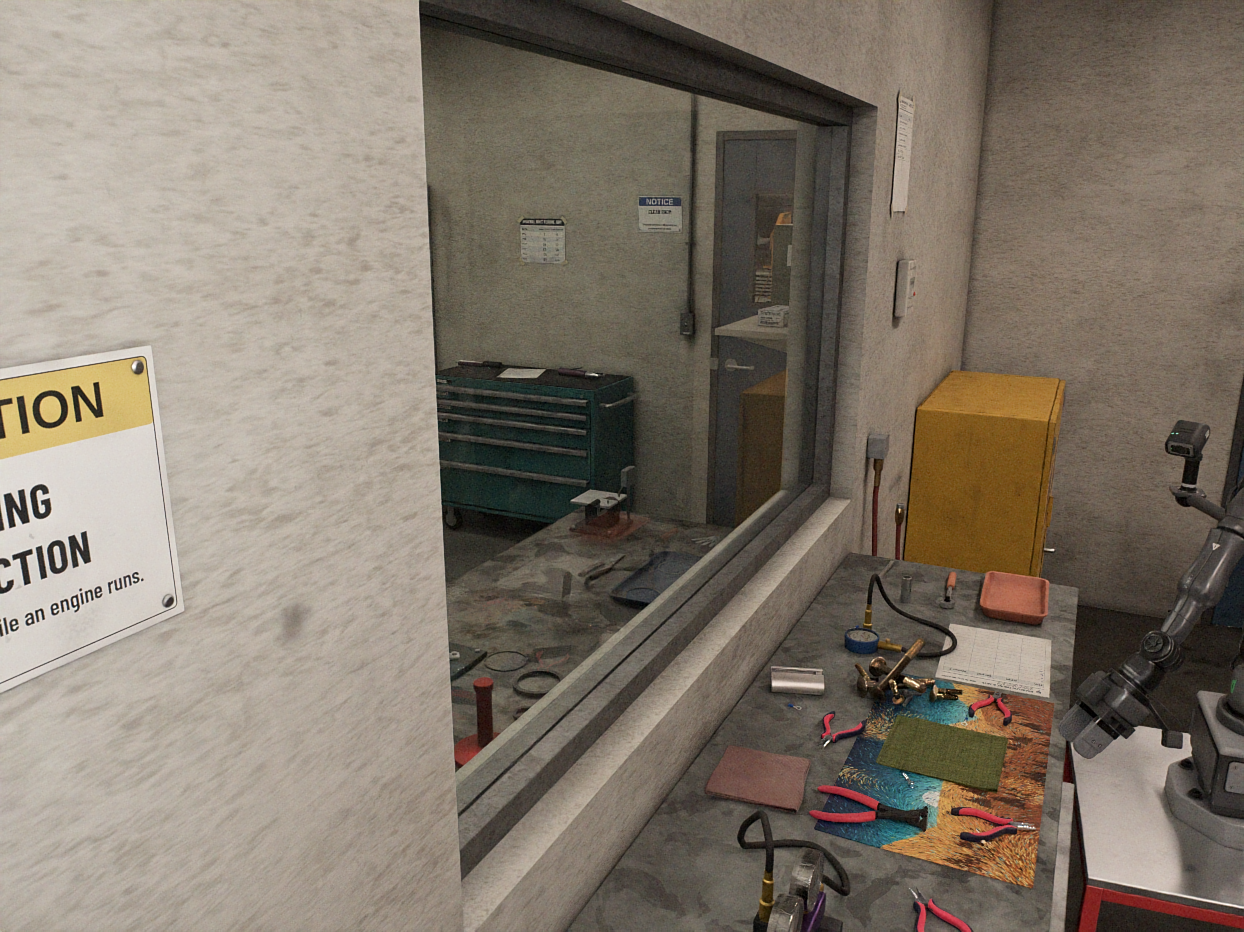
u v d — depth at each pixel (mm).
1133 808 1674
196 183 622
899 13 2444
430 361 869
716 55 1529
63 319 551
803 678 1885
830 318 2473
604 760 1391
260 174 668
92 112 551
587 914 1298
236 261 659
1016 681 1934
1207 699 1692
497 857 1182
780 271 3326
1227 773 1552
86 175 553
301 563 751
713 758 1666
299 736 772
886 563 2565
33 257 530
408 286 828
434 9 925
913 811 1487
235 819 719
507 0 1009
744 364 4978
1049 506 3702
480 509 5324
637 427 5333
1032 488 3311
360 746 843
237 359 670
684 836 1460
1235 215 3903
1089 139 4066
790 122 4587
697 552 2638
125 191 576
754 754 1664
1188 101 3879
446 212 5534
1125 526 4370
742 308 4911
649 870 1385
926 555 3528
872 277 2514
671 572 2486
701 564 2140
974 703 1827
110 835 620
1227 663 3956
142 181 586
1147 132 3968
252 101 654
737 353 4980
